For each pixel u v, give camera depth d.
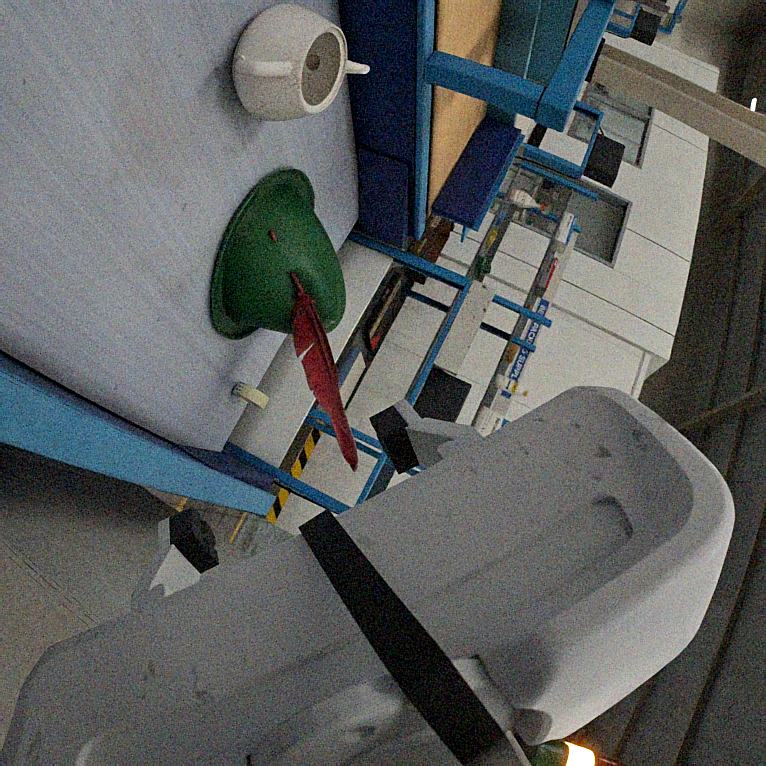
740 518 5.667
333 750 0.079
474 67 0.568
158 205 0.444
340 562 0.116
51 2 0.246
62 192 0.327
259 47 0.394
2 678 0.231
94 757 0.094
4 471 0.380
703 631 5.230
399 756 0.085
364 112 0.719
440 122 0.748
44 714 0.104
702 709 4.432
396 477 4.439
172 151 0.424
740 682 4.177
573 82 0.557
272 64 0.381
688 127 5.574
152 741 0.095
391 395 4.656
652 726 5.110
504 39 0.790
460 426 0.161
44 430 0.277
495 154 0.963
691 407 8.758
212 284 0.593
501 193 3.384
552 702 0.084
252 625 0.114
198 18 0.355
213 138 0.469
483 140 0.975
